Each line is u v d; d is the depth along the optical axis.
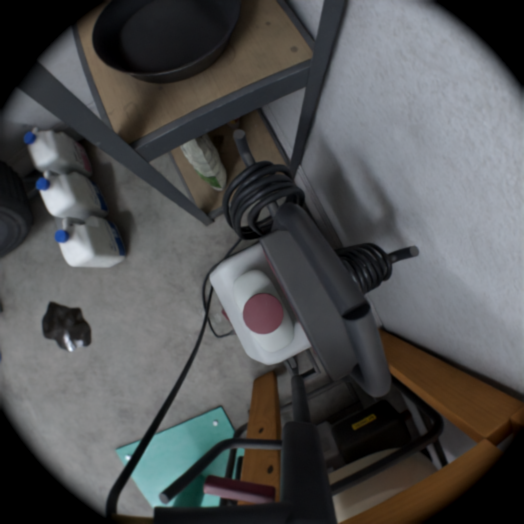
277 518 0.190
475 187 0.305
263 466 0.522
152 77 0.387
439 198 0.378
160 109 0.423
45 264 1.070
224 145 0.991
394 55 0.315
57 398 1.044
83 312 1.061
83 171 1.028
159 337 1.058
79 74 0.811
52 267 1.069
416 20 0.251
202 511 0.184
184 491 0.905
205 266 1.071
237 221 0.436
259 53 0.427
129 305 1.063
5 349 1.052
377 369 0.248
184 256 1.073
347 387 0.975
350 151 0.566
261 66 0.426
